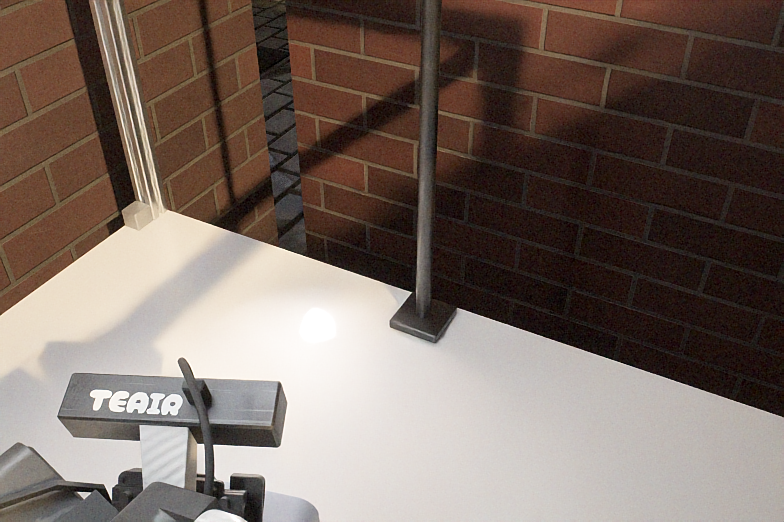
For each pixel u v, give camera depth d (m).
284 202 2.673
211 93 1.395
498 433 0.770
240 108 1.484
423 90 0.718
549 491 0.714
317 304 0.929
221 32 1.369
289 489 0.718
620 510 0.696
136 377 0.434
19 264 1.124
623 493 0.711
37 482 0.341
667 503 0.701
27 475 0.341
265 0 4.345
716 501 0.702
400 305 0.927
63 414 0.421
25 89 1.044
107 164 1.222
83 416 0.420
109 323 0.904
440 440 0.763
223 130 1.458
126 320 0.908
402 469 0.736
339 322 0.903
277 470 0.735
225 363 0.851
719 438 0.760
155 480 0.419
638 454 0.746
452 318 0.903
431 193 0.787
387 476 0.729
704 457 0.742
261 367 0.845
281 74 3.528
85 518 0.340
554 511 0.696
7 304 1.126
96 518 0.342
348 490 0.717
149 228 1.059
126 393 0.427
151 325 0.901
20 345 0.874
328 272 0.978
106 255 1.011
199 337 0.884
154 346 0.873
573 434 0.767
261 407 0.419
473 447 0.756
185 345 0.874
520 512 0.696
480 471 0.733
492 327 0.894
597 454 0.747
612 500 0.705
